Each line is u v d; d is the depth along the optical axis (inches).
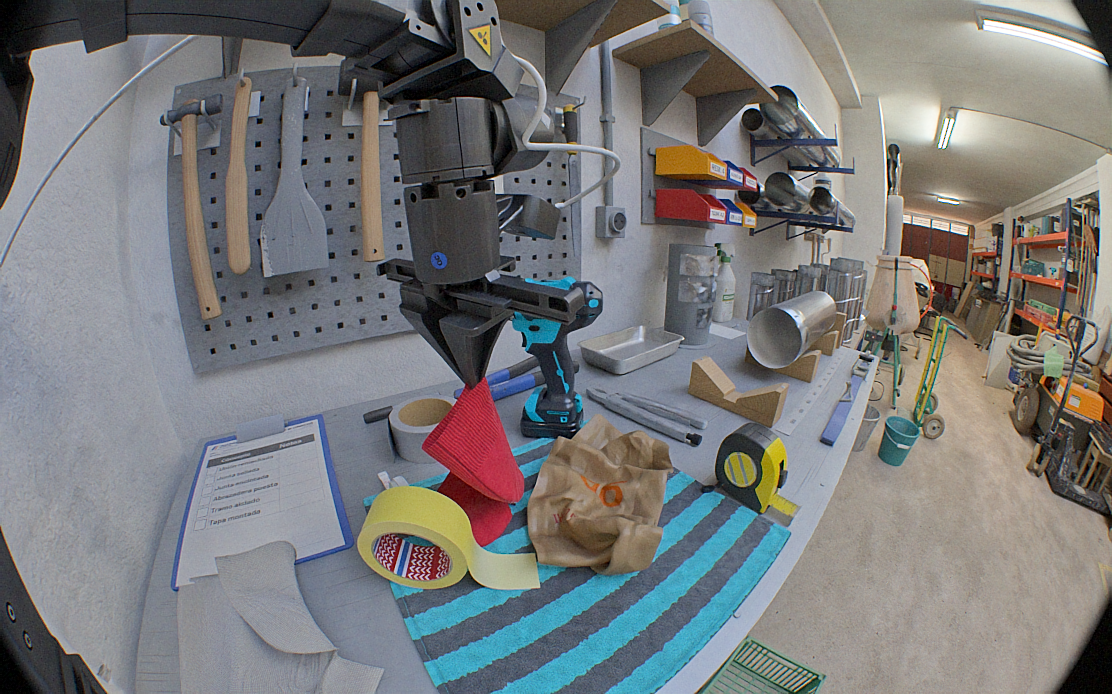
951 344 127.36
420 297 8.72
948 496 37.19
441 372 25.95
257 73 12.42
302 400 20.14
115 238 9.01
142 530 7.62
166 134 10.39
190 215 11.48
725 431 18.70
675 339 31.59
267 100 13.50
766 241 54.88
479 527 11.75
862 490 49.29
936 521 33.53
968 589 17.05
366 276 20.41
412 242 7.81
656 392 24.07
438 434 10.07
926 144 91.29
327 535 11.00
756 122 43.85
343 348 21.23
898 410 73.76
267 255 15.15
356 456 16.67
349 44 4.69
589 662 7.10
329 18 3.45
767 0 44.04
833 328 31.29
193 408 15.29
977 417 57.03
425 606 8.80
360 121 17.31
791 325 32.29
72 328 5.54
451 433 9.86
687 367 28.22
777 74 49.21
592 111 27.70
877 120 79.56
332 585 8.99
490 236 8.02
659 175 33.44
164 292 12.99
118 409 8.60
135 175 9.74
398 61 5.88
